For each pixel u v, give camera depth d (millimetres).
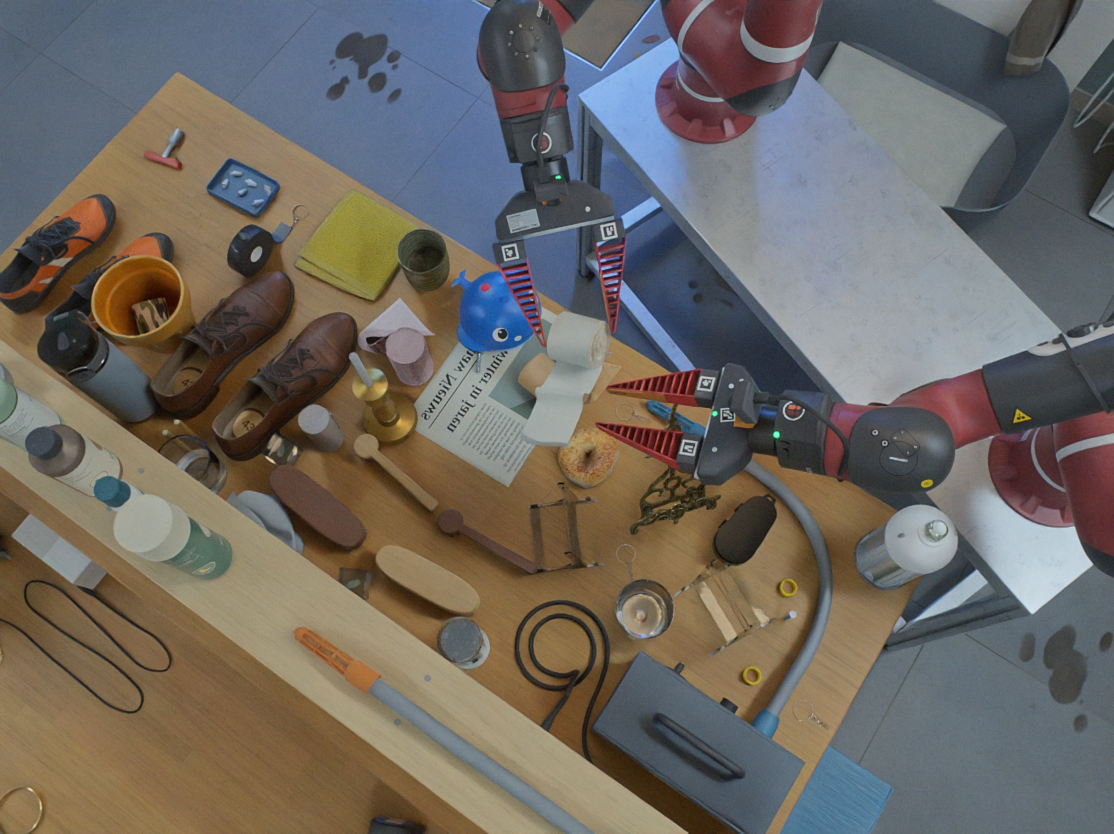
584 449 1479
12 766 1363
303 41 2870
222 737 1372
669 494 1477
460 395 1535
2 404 1104
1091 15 2380
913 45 2716
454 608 1384
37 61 2862
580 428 1514
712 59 1507
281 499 1438
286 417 1504
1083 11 2384
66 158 2750
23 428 1154
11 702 1392
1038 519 1597
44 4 2931
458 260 1614
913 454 986
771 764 1216
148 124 1712
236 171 1664
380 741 1110
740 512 1430
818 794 1463
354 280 1589
